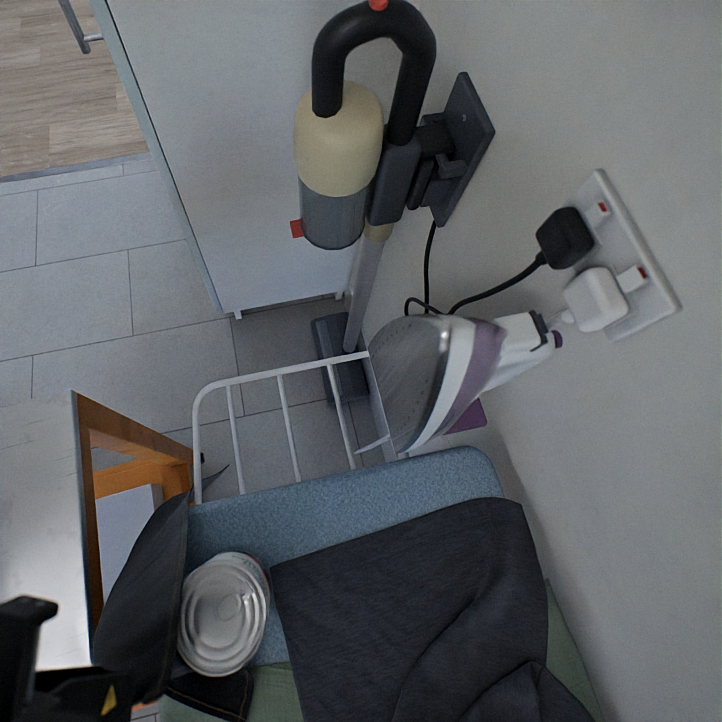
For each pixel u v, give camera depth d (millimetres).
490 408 648
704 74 283
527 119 457
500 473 653
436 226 720
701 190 298
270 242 1130
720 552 331
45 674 263
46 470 540
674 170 314
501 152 511
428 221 748
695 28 283
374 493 528
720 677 349
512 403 585
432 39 429
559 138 418
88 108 1908
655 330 352
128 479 1139
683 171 308
